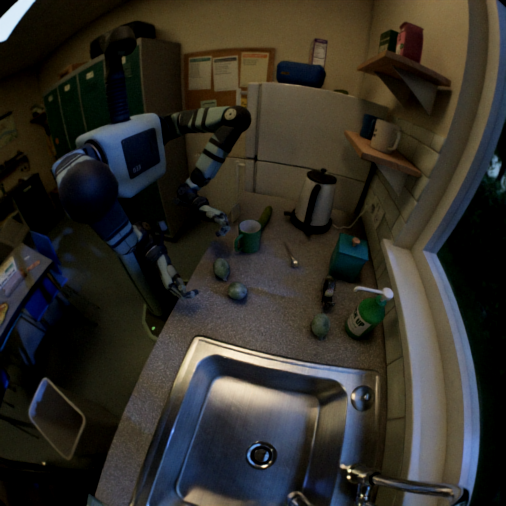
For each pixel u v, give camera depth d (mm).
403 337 376
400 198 554
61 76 851
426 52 278
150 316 1199
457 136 293
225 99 1348
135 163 500
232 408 504
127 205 725
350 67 969
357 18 653
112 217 271
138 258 869
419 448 193
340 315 558
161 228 439
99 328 1306
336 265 617
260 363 454
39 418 444
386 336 492
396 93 459
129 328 1354
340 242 602
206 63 1131
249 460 395
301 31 850
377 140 479
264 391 547
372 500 197
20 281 686
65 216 2361
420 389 278
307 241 777
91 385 986
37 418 429
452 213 392
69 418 670
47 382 581
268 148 860
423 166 420
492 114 178
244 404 515
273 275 650
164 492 251
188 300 565
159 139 557
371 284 644
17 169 1397
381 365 448
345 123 694
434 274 433
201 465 371
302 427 469
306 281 640
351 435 327
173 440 323
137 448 276
